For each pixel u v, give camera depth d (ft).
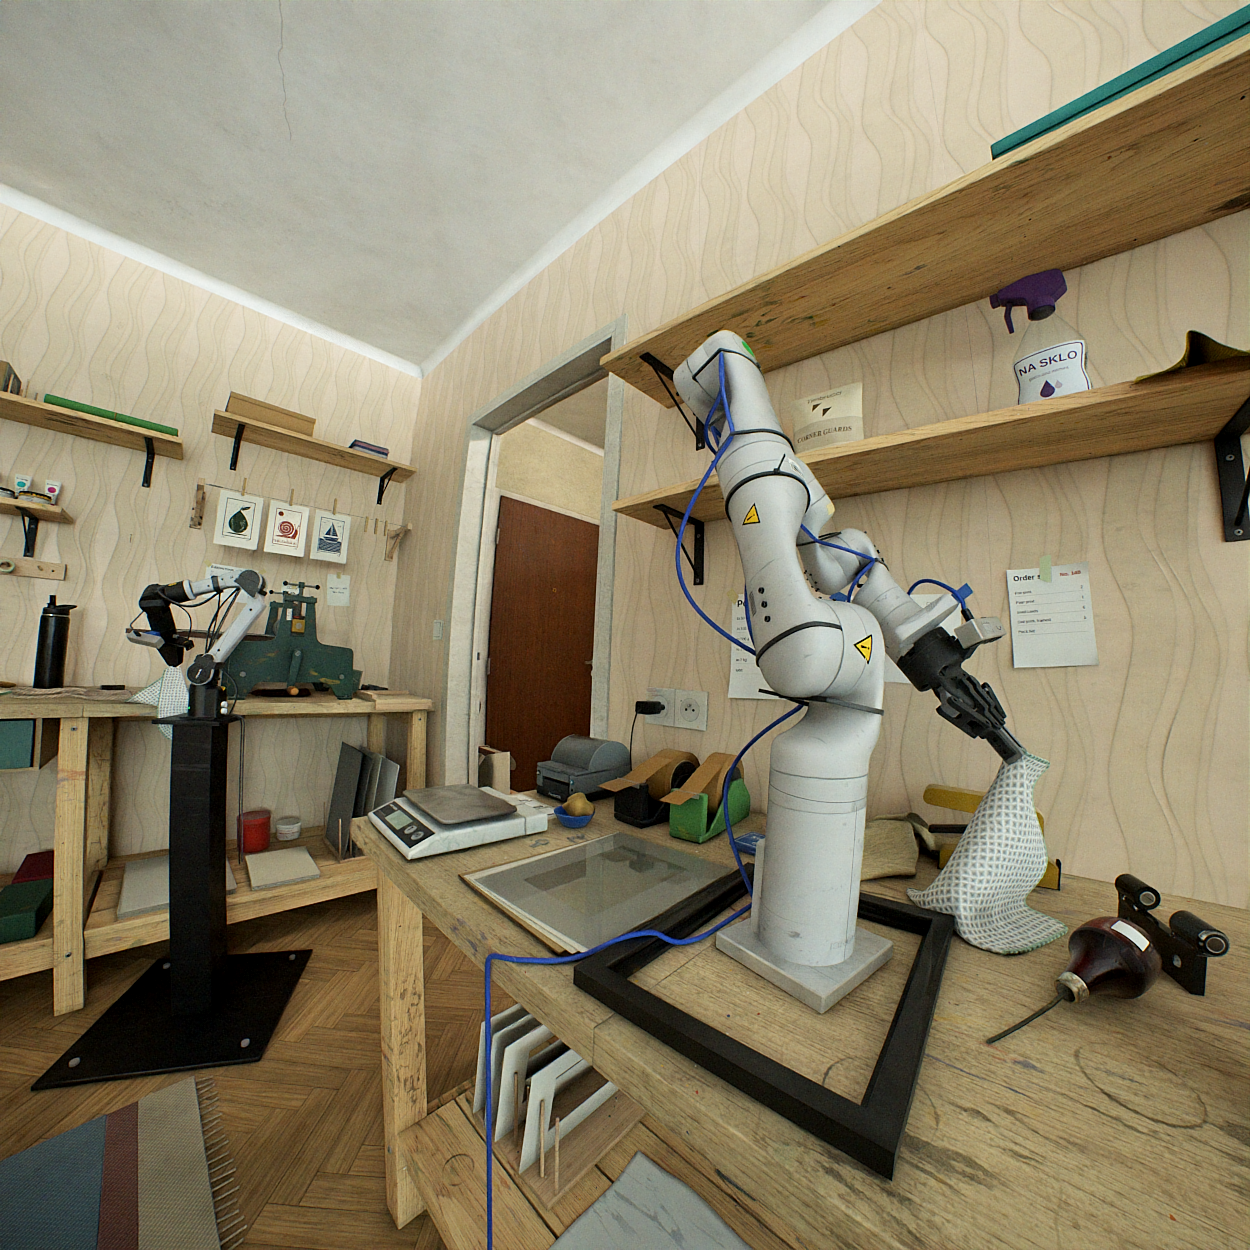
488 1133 1.282
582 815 2.500
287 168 3.962
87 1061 2.726
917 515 2.424
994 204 1.683
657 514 3.260
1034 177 1.547
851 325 2.544
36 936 3.103
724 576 3.258
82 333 4.418
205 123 3.472
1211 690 1.566
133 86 3.127
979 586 2.197
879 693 1.307
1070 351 1.692
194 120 3.437
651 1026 1.002
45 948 3.105
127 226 4.405
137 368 4.822
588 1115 2.319
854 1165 0.685
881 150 2.601
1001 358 2.150
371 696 5.354
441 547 6.327
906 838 2.017
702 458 3.454
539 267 5.361
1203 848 1.535
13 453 4.052
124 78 3.065
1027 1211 0.591
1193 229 1.630
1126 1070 0.829
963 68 2.270
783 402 3.023
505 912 1.520
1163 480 1.704
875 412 2.603
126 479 4.800
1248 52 1.077
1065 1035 0.942
